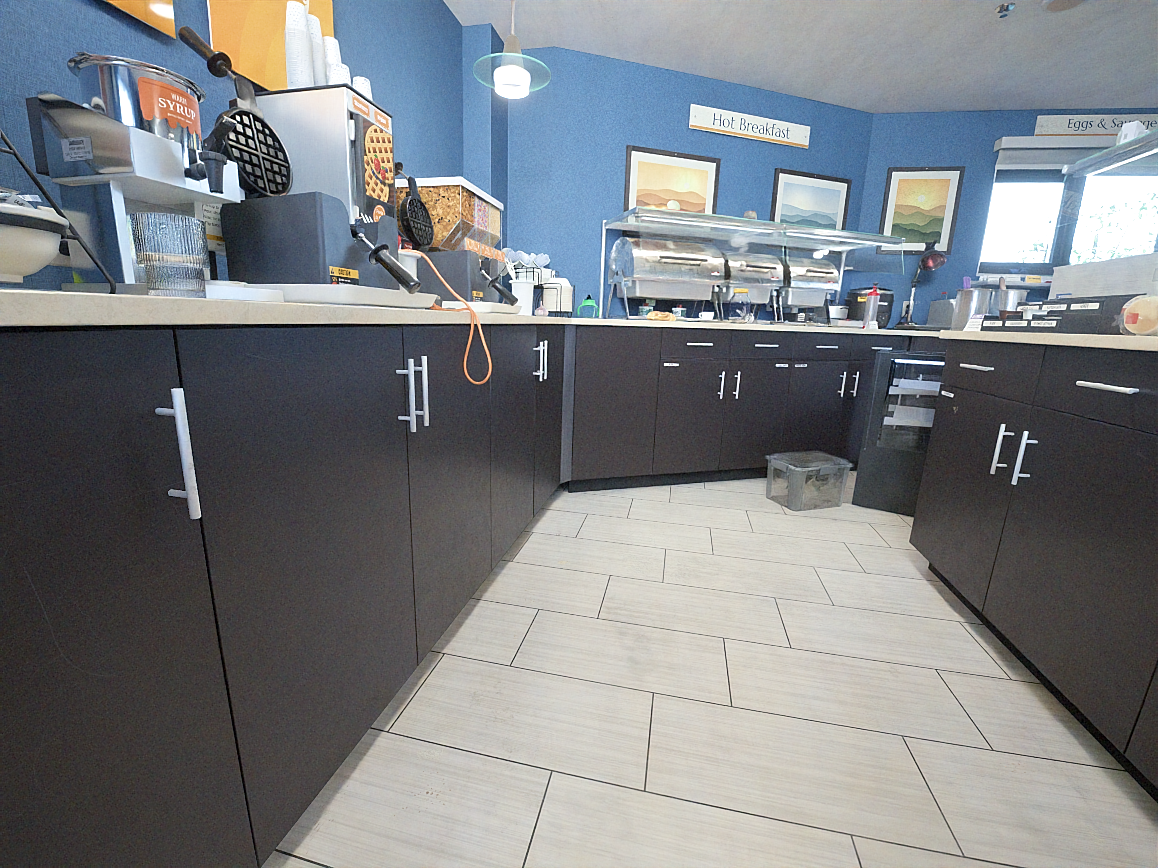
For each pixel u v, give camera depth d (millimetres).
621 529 2290
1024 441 1311
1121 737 981
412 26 2144
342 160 1326
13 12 877
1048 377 1284
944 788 1015
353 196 1355
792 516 2507
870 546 2180
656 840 903
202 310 558
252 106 1034
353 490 898
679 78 3007
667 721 1184
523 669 1349
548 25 2563
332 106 1300
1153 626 939
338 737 906
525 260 2840
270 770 744
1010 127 3292
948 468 1737
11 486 420
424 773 1025
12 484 420
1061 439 1223
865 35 2530
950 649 1475
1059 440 1230
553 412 2315
